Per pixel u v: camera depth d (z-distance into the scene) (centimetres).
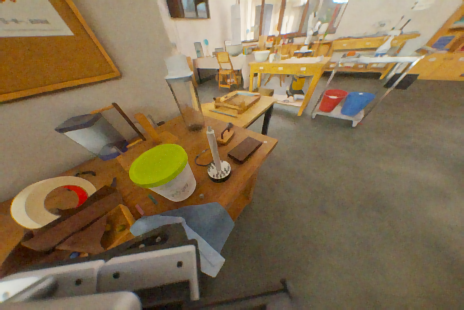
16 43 28.5
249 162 39.2
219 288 69.3
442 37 235.0
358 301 61.5
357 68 319.5
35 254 24.7
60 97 37.1
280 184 113.4
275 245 81.0
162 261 5.1
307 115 200.5
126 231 27.1
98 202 29.7
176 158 24.4
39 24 29.5
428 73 255.4
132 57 45.4
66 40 33.1
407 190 98.6
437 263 68.3
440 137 137.0
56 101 36.8
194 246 5.7
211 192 32.7
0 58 27.9
